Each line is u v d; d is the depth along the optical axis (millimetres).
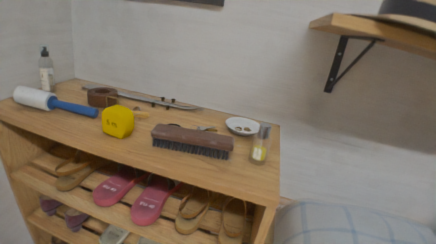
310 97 654
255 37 628
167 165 429
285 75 647
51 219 721
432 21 293
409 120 605
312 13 569
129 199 629
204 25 648
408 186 679
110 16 704
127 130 481
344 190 741
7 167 604
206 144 460
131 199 630
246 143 559
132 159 431
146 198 609
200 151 474
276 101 683
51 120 509
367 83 600
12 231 658
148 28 690
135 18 688
